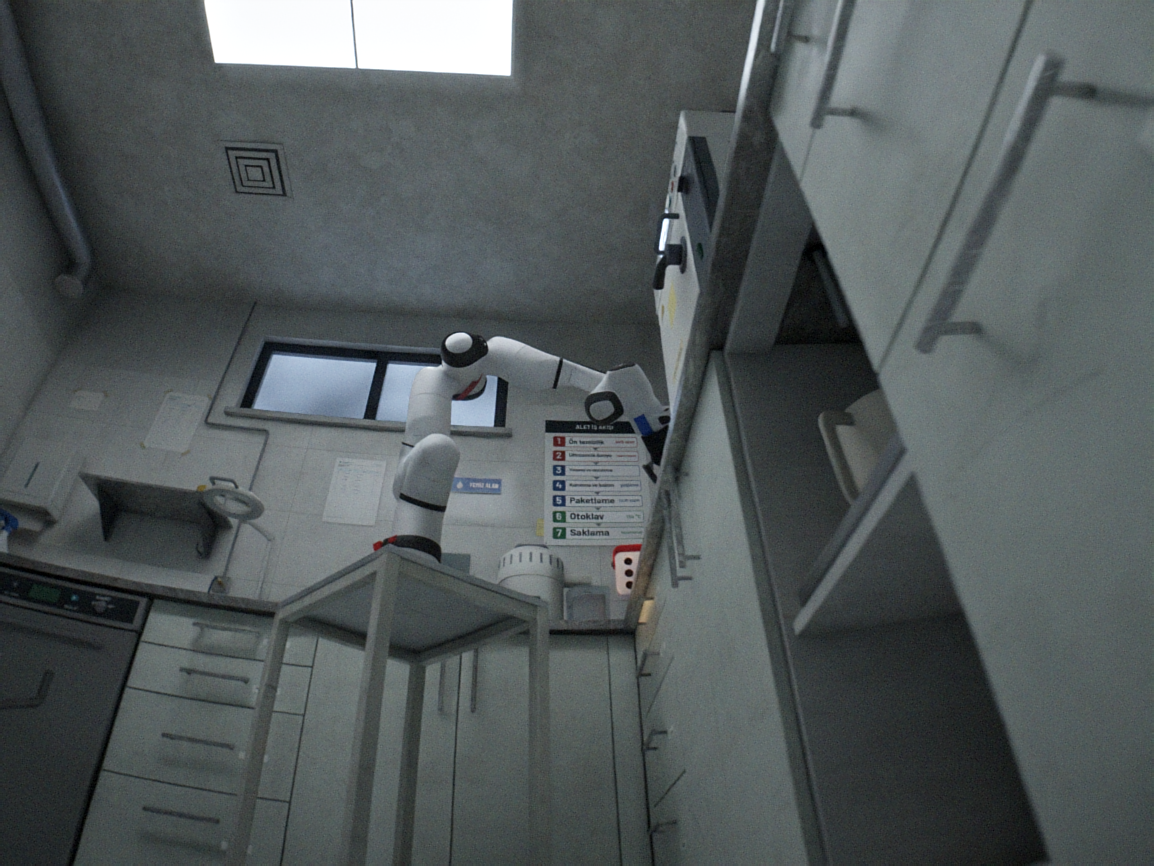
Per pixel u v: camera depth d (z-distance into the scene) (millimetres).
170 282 3138
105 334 2897
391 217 3033
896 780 570
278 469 2543
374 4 2472
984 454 376
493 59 2639
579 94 2793
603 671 1634
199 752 1255
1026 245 360
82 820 1047
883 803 550
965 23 433
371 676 925
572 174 2994
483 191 3001
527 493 2658
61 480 2158
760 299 1012
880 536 576
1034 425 336
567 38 2660
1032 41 363
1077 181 322
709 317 1051
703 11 2651
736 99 2869
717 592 935
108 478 2095
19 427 2378
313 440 2689
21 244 2491
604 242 3210
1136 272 277
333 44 2537
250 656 1491
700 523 1074
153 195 2856
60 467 2189
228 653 1481
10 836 941
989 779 567
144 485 2114
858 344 1113
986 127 406
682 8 2637
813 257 991
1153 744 212
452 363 1744
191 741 1250
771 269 982
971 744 600
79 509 2173
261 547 2254
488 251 3181
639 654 1630
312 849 1140
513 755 1417
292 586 2159
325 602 1178
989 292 391
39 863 920
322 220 3010
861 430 768
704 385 1115
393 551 1120
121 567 2041
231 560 2183
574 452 2849
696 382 1134
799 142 744
